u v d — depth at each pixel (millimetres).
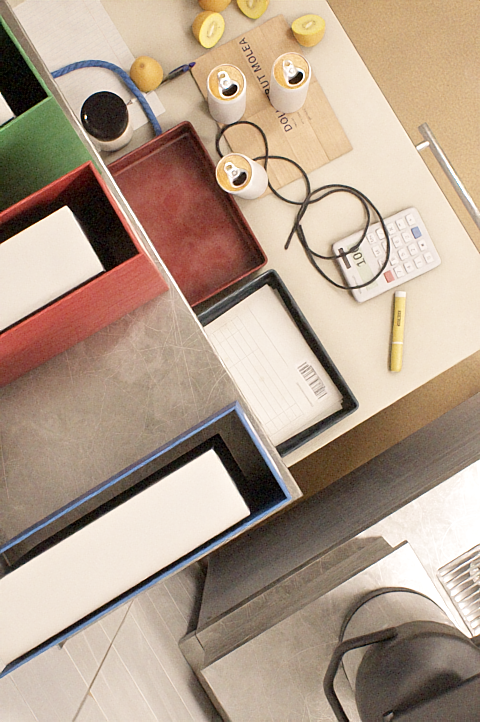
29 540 1120
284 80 1737
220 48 1882
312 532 1986
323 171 1881
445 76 2639
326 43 1886
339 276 1877
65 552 827
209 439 1081
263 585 1774
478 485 1720
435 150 1985
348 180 1881
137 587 837
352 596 1567
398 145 1882
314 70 1885
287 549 1969
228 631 1712
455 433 2109
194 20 1855
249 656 1565
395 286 1873
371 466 2352
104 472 1122
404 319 1876
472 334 1875
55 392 1123
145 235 1127
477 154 2635
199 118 1883
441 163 1986
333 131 1879
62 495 1121
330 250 1878
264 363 1864
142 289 1010
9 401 1123
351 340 1875
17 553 1120
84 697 1097
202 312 1826
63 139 941
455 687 1211
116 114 1786
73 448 1122
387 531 1718
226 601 1833
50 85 1130
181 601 2000
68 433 1123
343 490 2257
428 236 1867
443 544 1718
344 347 1875
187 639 1716
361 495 2060
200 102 1884
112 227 1100
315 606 1567
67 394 1123
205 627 1723
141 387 1124
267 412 1862
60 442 1122
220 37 1886
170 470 902
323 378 1863
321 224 1879
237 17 1887
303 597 1629
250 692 1564
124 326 1125
